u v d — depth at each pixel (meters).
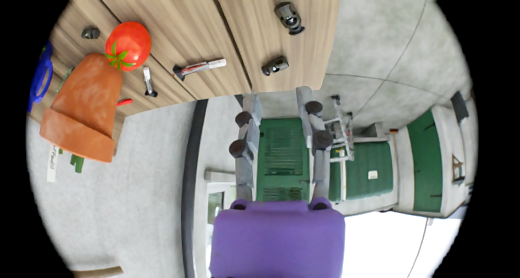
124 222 0.260
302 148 1.979
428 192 0.849
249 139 0.091
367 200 2.114
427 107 0.986
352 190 1.734
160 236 0.398
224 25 0.103
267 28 0.103
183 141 0.646
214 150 0.971
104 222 0.183
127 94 0.198
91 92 0.081
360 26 0.562
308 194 1.744
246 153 0.090
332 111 1.833
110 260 0.128
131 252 0.230
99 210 0.182
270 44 0.122
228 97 1.241
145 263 0.262
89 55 0.070
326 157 0.068
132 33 0.066
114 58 0.073
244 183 0.076
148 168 0.421
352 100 1.481
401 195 1.712
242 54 0.138
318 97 1.550
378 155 1.759
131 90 0.188
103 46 0.078
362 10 0.434
